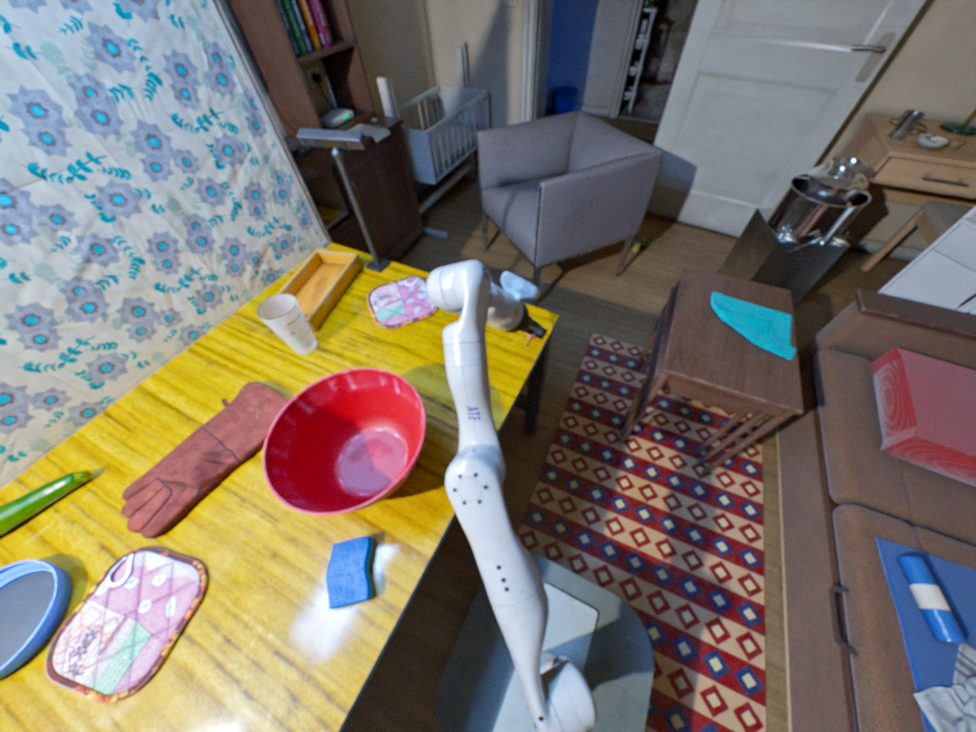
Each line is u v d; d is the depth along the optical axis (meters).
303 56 1.444
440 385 0.834
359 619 0.557
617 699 0.780
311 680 0.512
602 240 1.829
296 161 1.530
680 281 1.269
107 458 0.733
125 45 0.644
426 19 2.309
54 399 0.723
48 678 0.516
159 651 0.529
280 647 0.536
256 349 0.915
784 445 1.359
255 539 0.632
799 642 0.978
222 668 0.522
